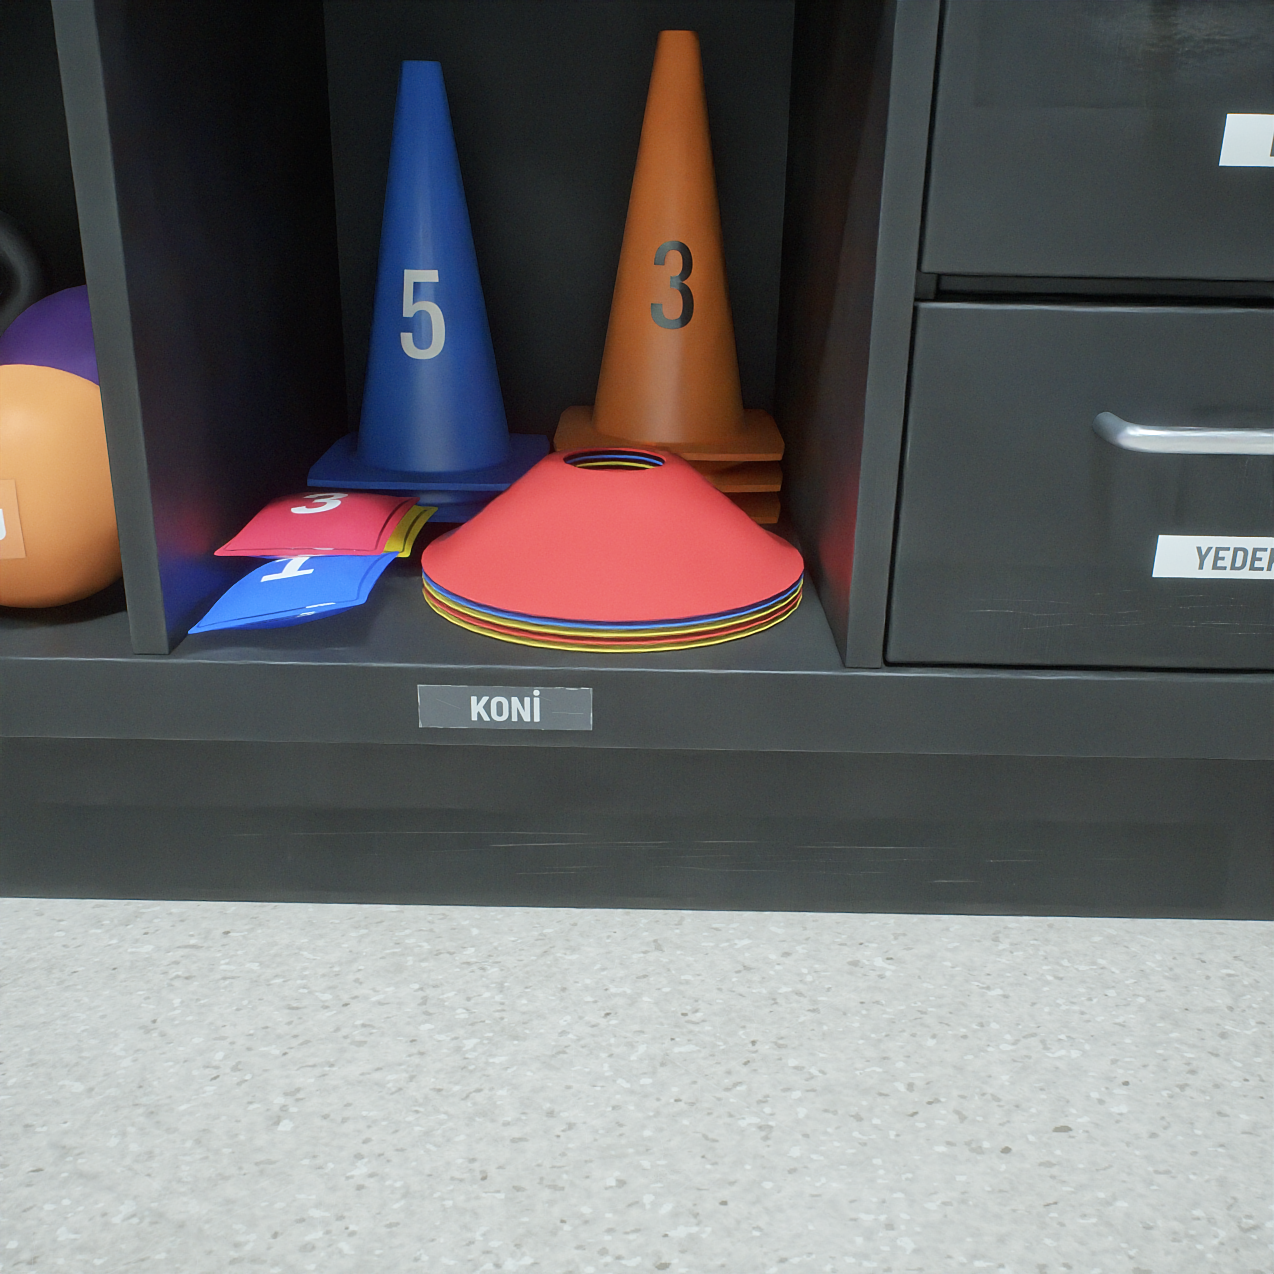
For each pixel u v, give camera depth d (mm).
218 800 625
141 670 571
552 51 832
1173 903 643
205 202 609
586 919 637
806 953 614
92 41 488
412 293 765
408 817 628
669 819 628
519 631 593
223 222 636
